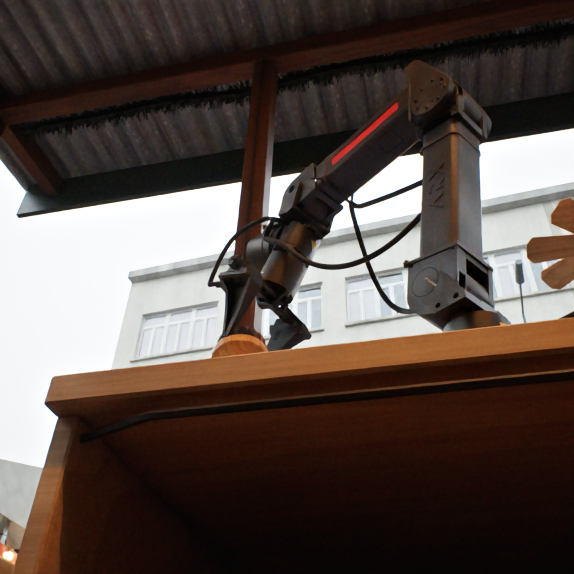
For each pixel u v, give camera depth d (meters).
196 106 2.035
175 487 0.648
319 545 0.784
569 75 2.075
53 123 2.111
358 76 2.072
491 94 2.122
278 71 1.913
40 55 2.007
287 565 0.851
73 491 0.509
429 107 0.726
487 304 0.576
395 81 2.091
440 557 0.815
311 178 0.854
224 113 2.197
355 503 0.675
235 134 2.261
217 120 2.224
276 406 0.477
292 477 0.625
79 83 2.034
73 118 2.108
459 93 0.735
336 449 0.575
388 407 0.514
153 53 2.009
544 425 0.534
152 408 0.520
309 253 0.876
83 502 0.521
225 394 0.501
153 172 2.334
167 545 0.669
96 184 2.364
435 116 0.733
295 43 1.897
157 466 0.609
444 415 0.523
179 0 1.870
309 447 0.572
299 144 2.249
